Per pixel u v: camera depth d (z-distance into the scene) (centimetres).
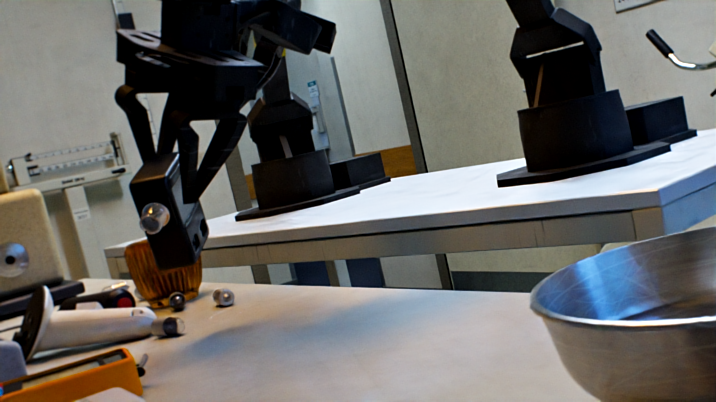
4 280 109.0
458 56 418.2
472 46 408.9
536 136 100.9
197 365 60.3
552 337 32.9
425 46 435.1
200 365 60.1
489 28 397.3
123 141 346.2
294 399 47.2
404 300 67.0
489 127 413.9
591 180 88.7
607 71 374.5
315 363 53.9
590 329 29.4
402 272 527.2
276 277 643.4
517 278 425.4
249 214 136.7
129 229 361.7
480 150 422.9
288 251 109.7
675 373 27.9
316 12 842.7
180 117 61.4
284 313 72.3
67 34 348.4
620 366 29.1
